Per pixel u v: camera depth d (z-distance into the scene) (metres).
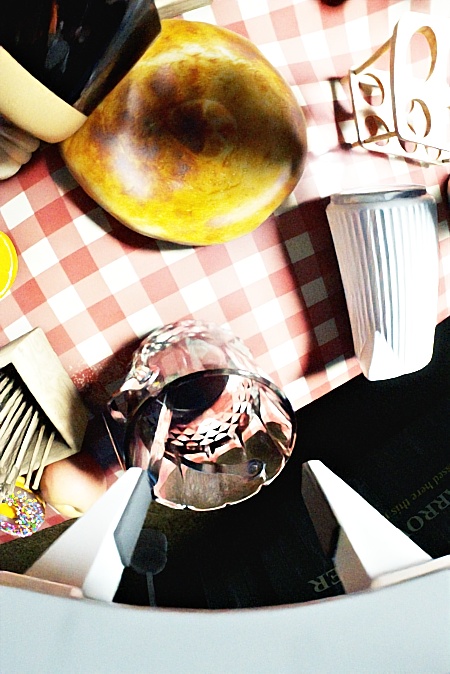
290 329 0.348
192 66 0.181
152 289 0.293
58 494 0.266
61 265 0.261
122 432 0.343
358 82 0.248
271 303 0.330
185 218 0.239
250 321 0.332
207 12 0.194
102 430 0.336
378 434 1.826
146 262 0.281
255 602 1.278
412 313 0.261
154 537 1.567
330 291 0.342
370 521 0.062
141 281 0.287
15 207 0.226
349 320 0.364
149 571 1.416
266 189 0.244
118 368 0.314
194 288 0.303
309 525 1.567
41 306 0.269
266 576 1.394
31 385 0.222
